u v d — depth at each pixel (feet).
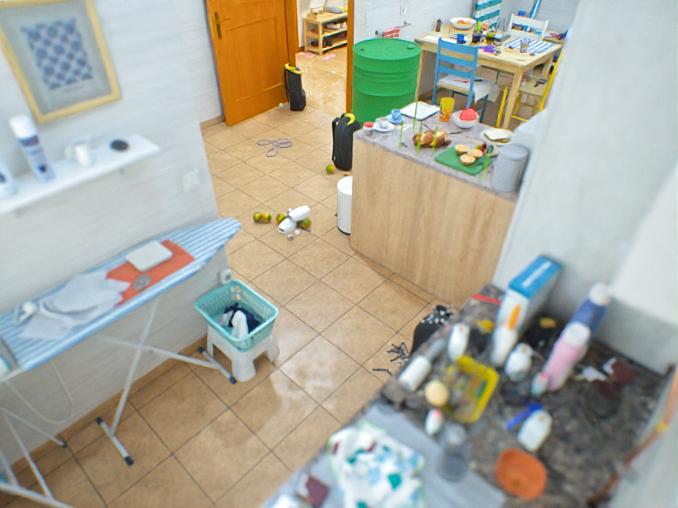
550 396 4.719
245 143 15.199
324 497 3.912
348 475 4.036
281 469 7.121
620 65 3.827
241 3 14.409
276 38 15.998
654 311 3.225
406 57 12.809
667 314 3.172
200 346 8.851
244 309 8.584
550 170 4.687
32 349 5.308
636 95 3.851
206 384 8.265
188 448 7.385
